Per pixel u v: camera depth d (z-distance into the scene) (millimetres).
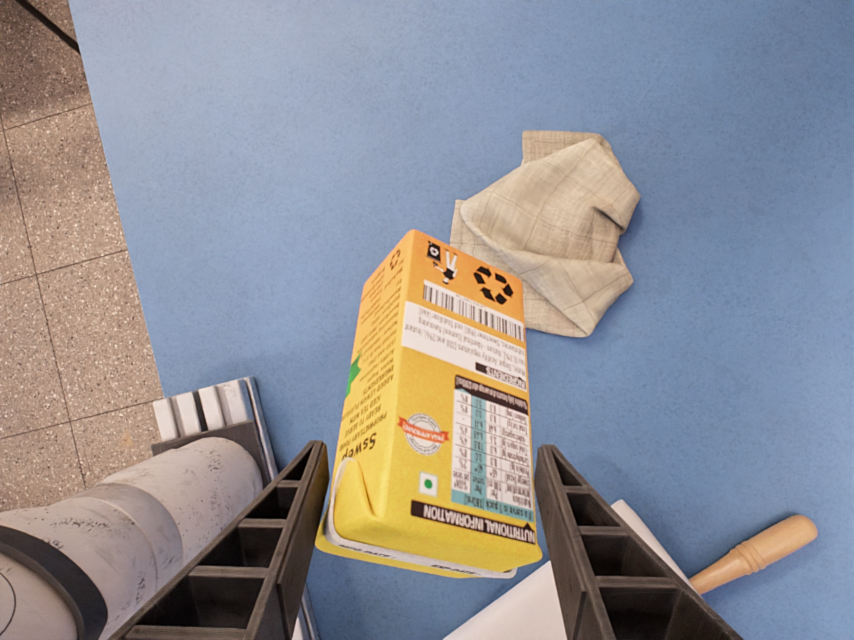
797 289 493
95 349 1391
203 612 117
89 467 1390
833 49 491
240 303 536
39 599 232
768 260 495
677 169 502
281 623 116
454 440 153
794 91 494
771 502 494
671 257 502
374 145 526
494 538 144
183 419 498
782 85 495
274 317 533
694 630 107
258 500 133
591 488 138
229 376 536
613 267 482
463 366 169
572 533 123
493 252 507
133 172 546
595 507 134
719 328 498
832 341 490
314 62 531
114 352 1386
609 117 507
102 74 549
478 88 518
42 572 241
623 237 506
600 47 508
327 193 529
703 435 499
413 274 177
